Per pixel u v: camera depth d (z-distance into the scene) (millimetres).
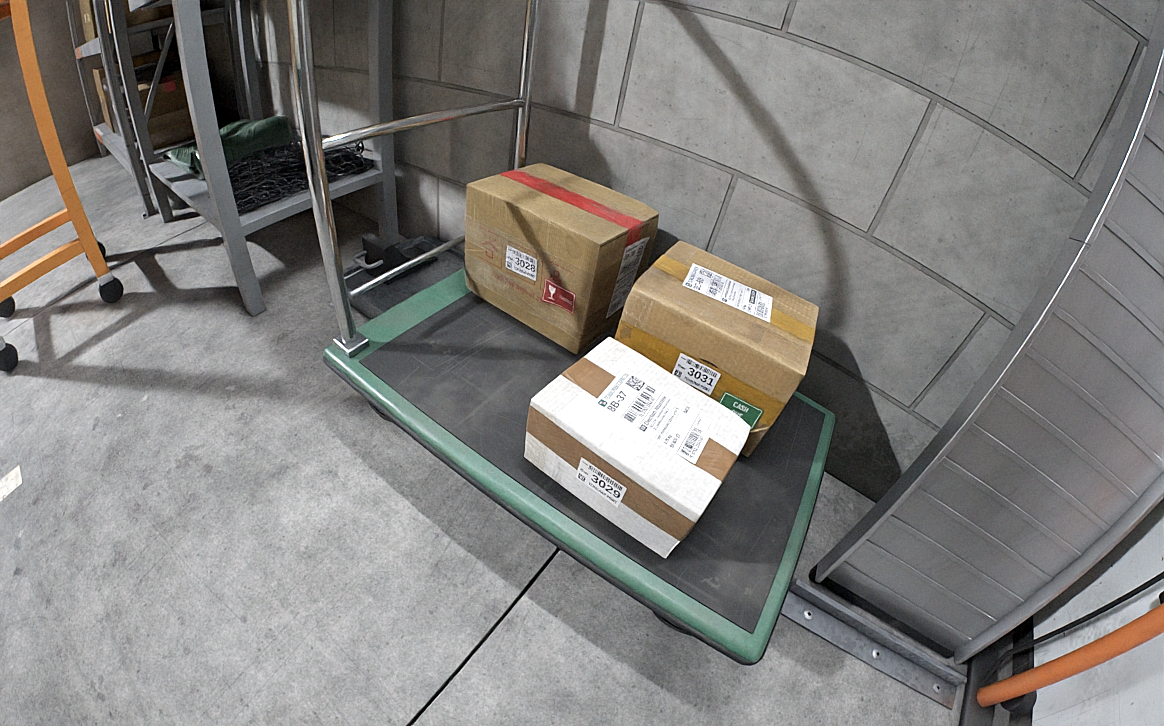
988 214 437
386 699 462
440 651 519
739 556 505
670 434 481
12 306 728
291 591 527
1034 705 428
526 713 482
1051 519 406
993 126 375
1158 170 205
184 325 832
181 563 505
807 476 607
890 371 649
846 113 487
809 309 607
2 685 266
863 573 602
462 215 1023
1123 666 300
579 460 483
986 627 505
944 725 482
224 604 487
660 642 571
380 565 584
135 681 373
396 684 478
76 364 689
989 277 476
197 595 482
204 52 495
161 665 401
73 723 295
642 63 604
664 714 500
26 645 325
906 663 557
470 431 575
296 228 1173
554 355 699
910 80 411
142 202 1136
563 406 483
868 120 475
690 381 588
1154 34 142
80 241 689
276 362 807
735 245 702
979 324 517
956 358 565
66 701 309
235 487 611
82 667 350
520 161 754
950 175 445
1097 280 295
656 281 578
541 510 515
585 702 502
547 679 517
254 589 514
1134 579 358
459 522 655
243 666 440
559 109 731
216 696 402
